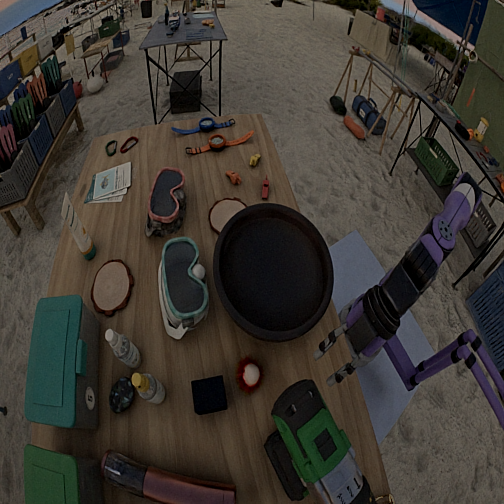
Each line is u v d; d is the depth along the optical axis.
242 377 0.368
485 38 1.162
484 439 0.729
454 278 1.472
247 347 0.427
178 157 0.720
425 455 0.780
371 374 0.514
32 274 1.100
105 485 0.236
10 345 0.800
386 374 0.512
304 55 4.054
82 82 2.866
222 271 0.444
